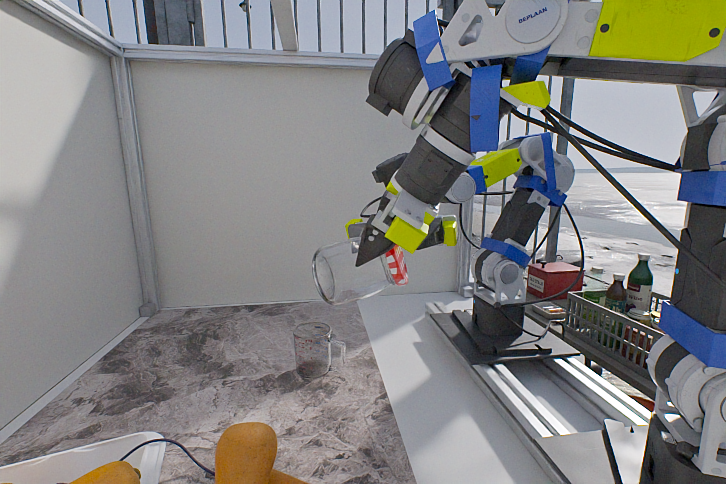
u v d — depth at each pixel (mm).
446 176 316
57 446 449
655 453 327
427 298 986
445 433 471
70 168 640
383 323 822
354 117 904
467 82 272
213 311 895
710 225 269
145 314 866
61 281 608
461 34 266
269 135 883
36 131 564
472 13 261
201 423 490
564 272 1570
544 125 312
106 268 738
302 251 953
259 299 962
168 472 409
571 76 305
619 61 255
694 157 267
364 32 1471
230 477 300
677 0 231
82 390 567
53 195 596
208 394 555
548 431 420
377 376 601
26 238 538
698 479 280
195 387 573
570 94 1677
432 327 798
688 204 297
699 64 239
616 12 241
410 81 296
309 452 437
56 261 598
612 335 1082
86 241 677
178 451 440
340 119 900
